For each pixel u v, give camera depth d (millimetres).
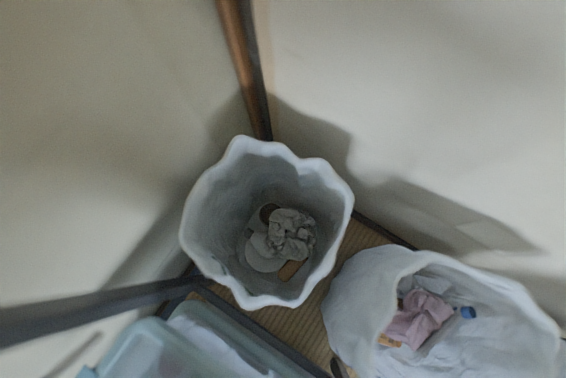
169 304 824
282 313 813
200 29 350
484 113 282
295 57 376
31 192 277
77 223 353
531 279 556
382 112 372
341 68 344
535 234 414
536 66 217
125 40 273
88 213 360
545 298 598
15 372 413
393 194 581
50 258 347
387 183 552
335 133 496
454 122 315
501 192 374
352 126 444
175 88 370
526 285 596
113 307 342
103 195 365
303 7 296
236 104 539
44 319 243
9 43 199
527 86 234
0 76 205
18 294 335
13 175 253
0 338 210
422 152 398
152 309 782
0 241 277
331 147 556
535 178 318
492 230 476
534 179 320
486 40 221
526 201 361
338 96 397
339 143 521
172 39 321
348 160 563
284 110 533
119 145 341
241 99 546
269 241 755
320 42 326
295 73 408
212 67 413
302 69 390
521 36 205
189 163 510
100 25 245
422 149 392
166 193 499
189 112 425
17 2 191
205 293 639
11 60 206
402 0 232
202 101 438
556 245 407
